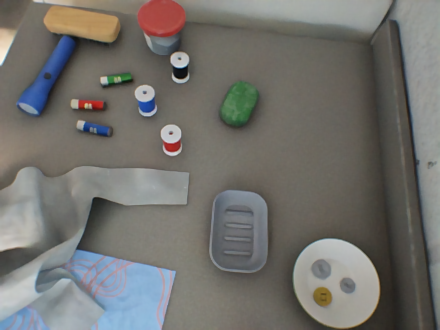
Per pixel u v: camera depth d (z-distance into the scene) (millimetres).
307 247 480
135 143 561
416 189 485
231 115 558
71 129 566
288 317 465
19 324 445
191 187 535
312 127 590
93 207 514
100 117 578
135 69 622
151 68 625
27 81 601
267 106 603
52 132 562
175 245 497
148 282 473
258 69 636
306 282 475
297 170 555
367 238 515
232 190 510
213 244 481
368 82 635
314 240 510
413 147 522
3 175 528
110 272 476
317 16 696
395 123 538
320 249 487
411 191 483
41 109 563
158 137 568
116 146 557
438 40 495
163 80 615
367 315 448
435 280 430
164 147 548
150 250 492
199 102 600
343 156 570
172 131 525
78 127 556
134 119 580
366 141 583
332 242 487
